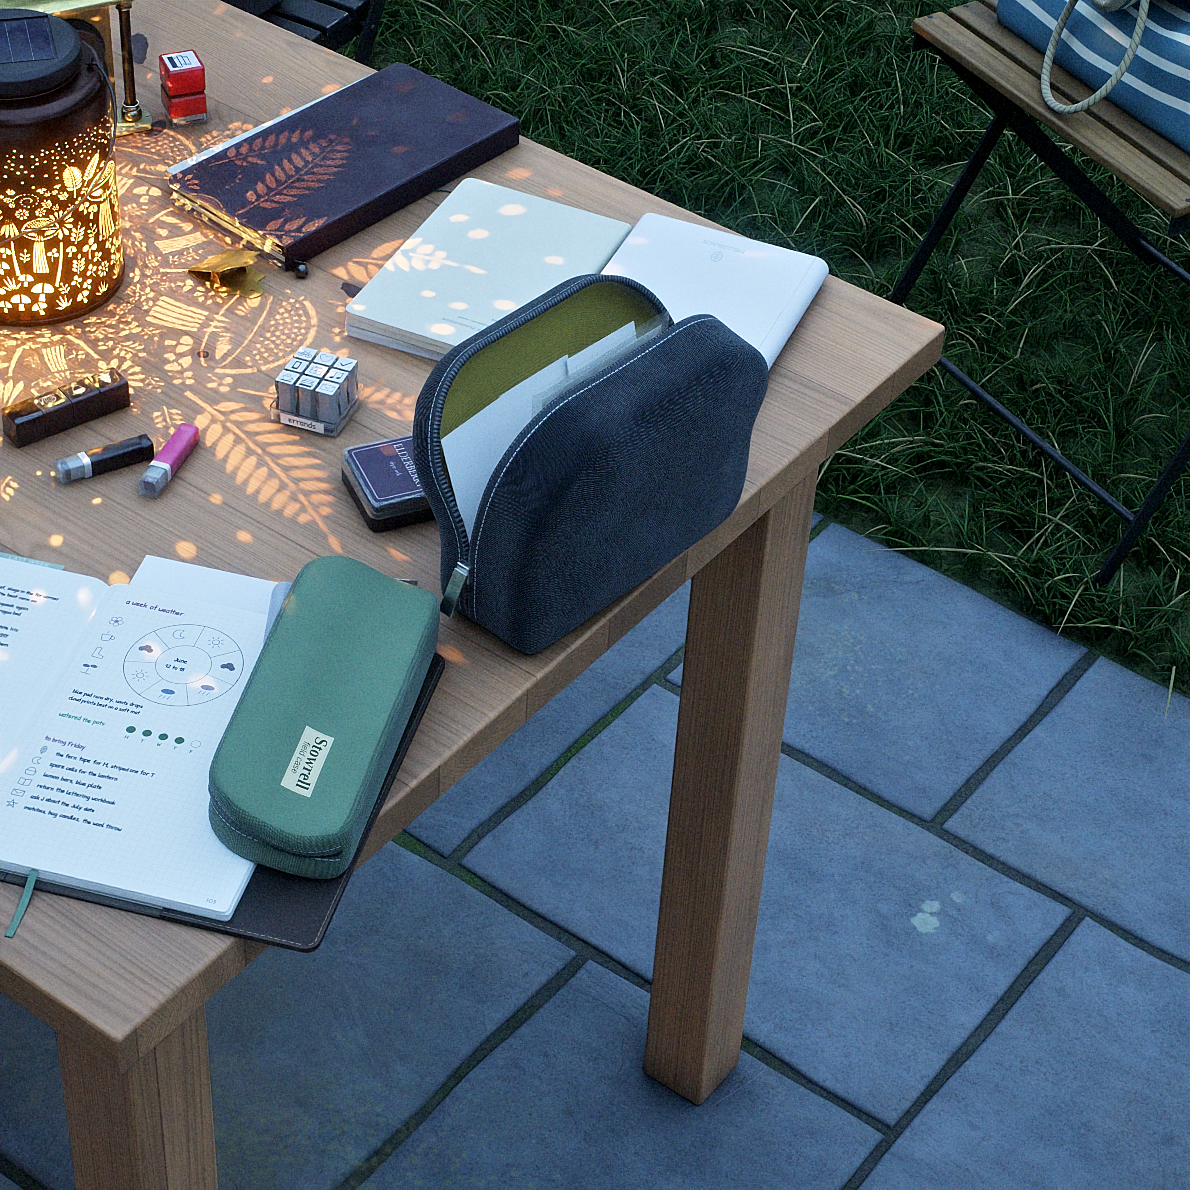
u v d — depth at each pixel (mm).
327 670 1379
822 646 2581
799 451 1610
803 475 1628
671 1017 2115
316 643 1386
